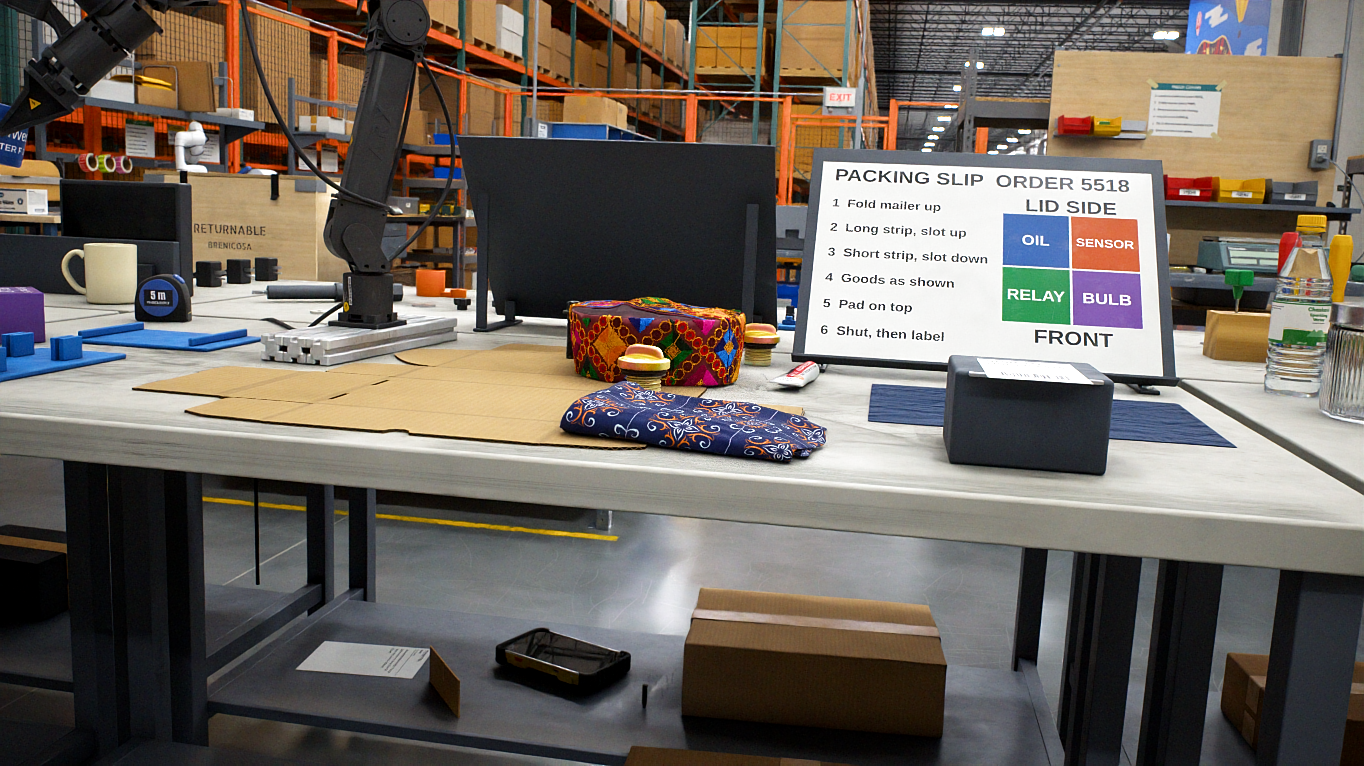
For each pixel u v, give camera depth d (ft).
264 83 4.075
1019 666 7.320
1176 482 2.845
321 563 8.221
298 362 4.200
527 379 4.000
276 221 12.715
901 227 4.806
